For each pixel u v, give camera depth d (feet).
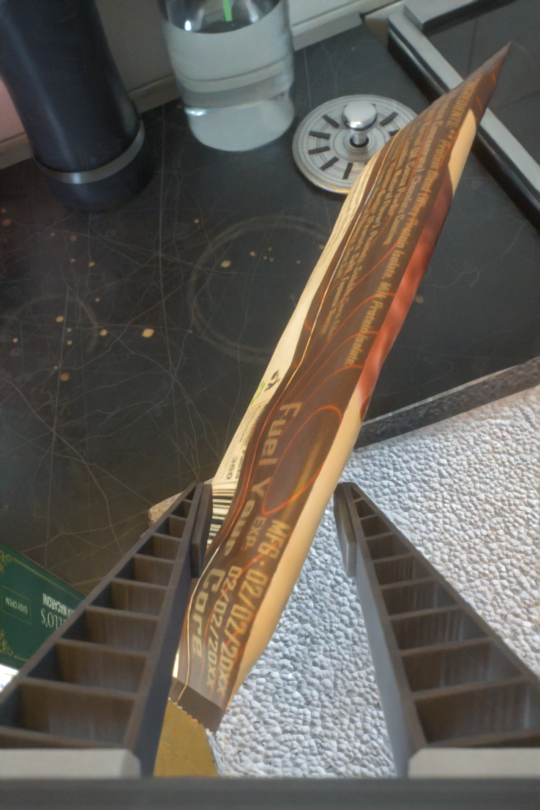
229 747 0.924
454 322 1.222
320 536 1.010
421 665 0.347
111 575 0.423
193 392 1.219
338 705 0.914
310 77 1.523
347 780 0.207
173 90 1.536
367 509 0.529
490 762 0.266
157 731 0.339
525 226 1.293
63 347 1.290
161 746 0.982
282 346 0.667
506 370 1.132
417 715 0.301
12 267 1.386
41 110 1.216
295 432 0.539
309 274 1.300
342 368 0.542
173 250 1.359
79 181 1.340
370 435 1.088
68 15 1.095
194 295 1.308
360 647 0.945
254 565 0.493
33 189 1.470
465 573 0.973
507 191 1.352
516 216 1.305
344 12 1.565
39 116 1.229
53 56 1.128
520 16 1.462
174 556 0.474
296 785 0.205
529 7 1.470
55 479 1.177
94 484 1.165
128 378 1.246
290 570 0.497
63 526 1.139
